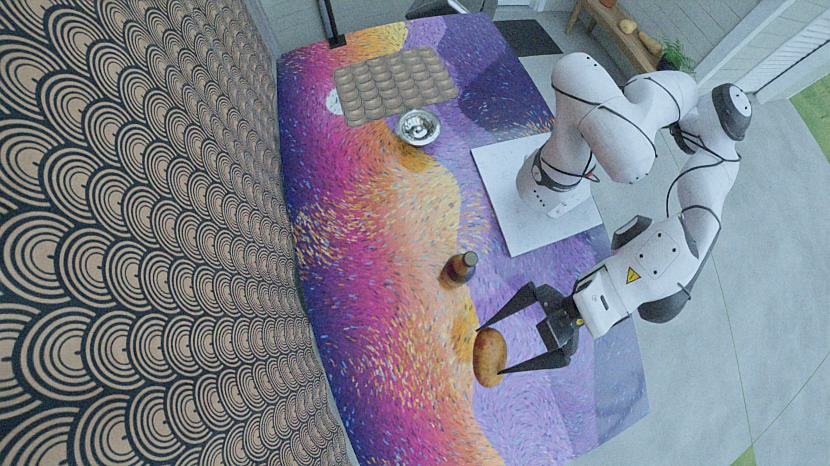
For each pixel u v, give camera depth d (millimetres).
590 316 308
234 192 479
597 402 607
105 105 184
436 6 1065
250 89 667
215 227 401
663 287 290
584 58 420
